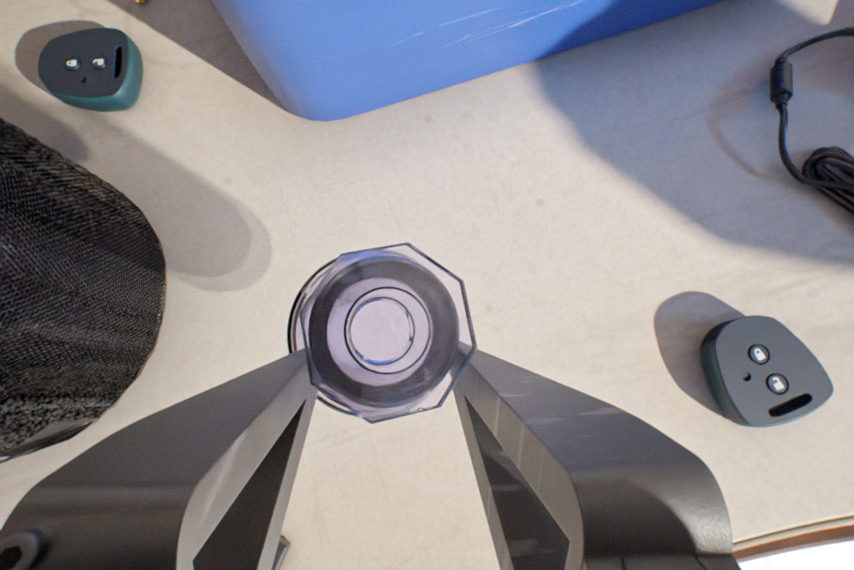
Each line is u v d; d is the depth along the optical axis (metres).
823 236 0.277
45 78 0.300
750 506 0.248
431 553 0.249
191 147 0.305
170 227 0.294
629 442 0.079
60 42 0.305
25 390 0.205
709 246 0.278
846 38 0.302
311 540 0.252
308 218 0.291
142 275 0.256
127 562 0.064
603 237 0.282
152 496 0.067
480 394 0.113
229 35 0.321
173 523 0.065
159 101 0.313
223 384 0.105
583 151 0.294
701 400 0.260
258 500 0.106
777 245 0.277
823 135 0.290
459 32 0.259
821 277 0.272
